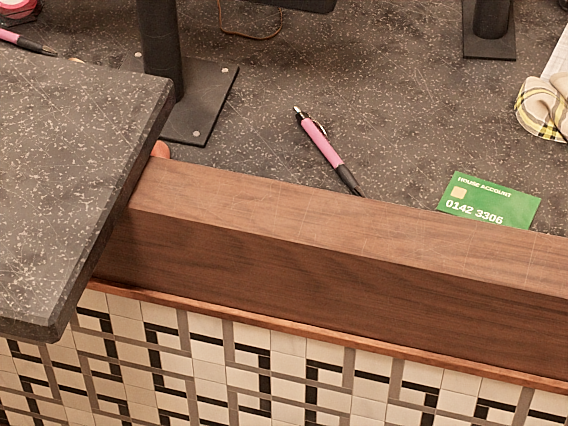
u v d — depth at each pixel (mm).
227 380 1040
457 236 863
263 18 1248
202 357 1021
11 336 1087
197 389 1067
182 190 895
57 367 1109
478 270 841
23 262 811
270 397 1042
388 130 1134
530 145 1119
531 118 1127
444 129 1134
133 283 966
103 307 1003
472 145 1119
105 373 1092
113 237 924
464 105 1156
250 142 1124
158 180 902
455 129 1134
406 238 862
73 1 1269
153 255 927
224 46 1218
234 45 1219
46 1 1270
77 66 946
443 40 1222
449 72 1189
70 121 904
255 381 1028
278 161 1107
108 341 1045
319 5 1048
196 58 1206
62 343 1071
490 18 1199
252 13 1254
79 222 835
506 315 861
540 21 1242
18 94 925
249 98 1165
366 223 872
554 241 859
